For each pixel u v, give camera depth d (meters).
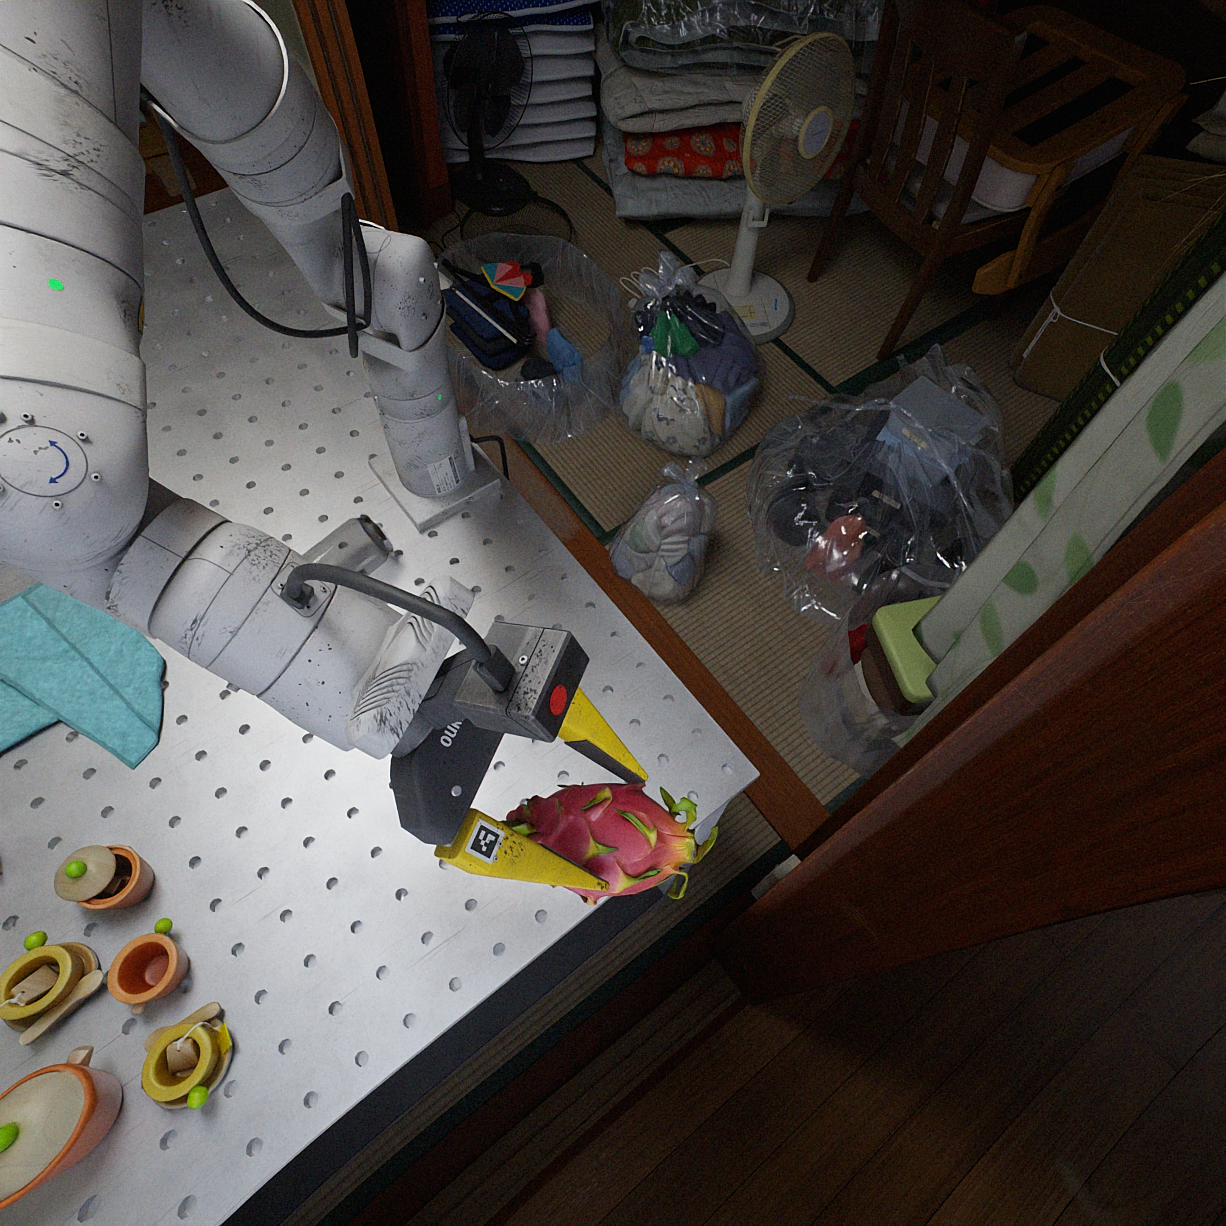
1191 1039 1.518
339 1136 1.192
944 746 0.540
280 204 0.586
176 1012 0.736
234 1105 0.704
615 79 2.375
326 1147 1.186
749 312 2.385
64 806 0.823
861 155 2.172
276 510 1.011
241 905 0.782
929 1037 1.493
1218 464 0.550
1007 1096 1.454
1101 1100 1.462
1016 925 0.582
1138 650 0.371
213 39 0.491
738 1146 1.400
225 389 1.107
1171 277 1.561
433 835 0.404
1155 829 0.421
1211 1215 1.411
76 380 0.315
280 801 0.832
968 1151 1.413
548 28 2.432
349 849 0.811
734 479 2.123
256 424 1.078
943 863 0.623
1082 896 0.501
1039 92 2.038
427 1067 1.237
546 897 0.794
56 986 0.712
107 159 0.342
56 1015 0.719
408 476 0.978
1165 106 2.011
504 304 2.188
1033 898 0.546
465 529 1.007
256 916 0.777
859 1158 1.399
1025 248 2.058
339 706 0.375
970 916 0.631
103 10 0.351
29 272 0.318
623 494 2.087
